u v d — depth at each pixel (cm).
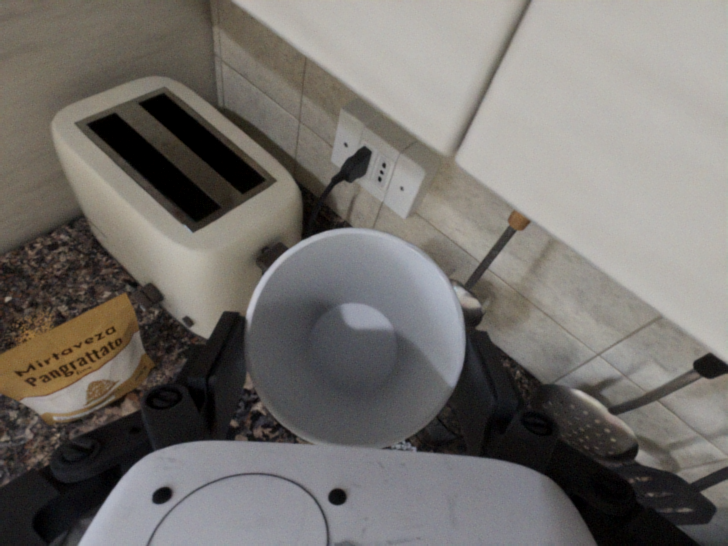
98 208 48.1
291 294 19.9
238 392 16.4
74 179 47.9
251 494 9.0
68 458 10.9
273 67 56.4
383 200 52.8
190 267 42.5
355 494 9.1
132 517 8.4
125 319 42.5
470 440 15.2
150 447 11.9
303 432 15.6
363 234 17.2
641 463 54.3
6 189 52.8
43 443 47.6
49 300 55.6
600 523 11.5
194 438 11.2
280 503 8.8
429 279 17.9
